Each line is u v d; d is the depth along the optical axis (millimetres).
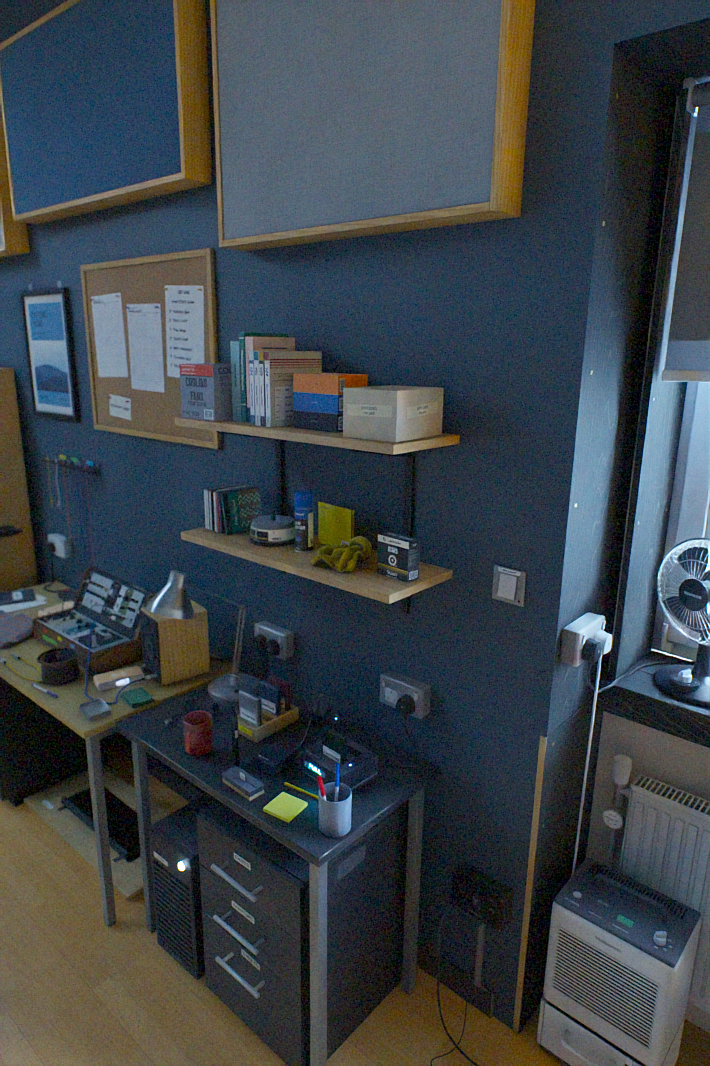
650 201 1541
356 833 1597
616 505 1728
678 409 1773
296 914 1627
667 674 1783
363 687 2058
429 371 1693
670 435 1763
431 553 1794
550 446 1520
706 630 1709
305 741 1954
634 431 1728
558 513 1537
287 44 1674
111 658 2364
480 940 1904
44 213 2576
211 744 1898
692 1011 1940
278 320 2005
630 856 1870
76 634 2480
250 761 1857
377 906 1874
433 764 1854
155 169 2098
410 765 1848
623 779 1858
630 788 1832
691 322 1556
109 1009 1965
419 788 1778
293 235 1771
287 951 1683
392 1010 1973
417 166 1501
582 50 1324
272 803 1673
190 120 1988
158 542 2664
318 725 2038
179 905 2015
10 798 2792
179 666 2295
